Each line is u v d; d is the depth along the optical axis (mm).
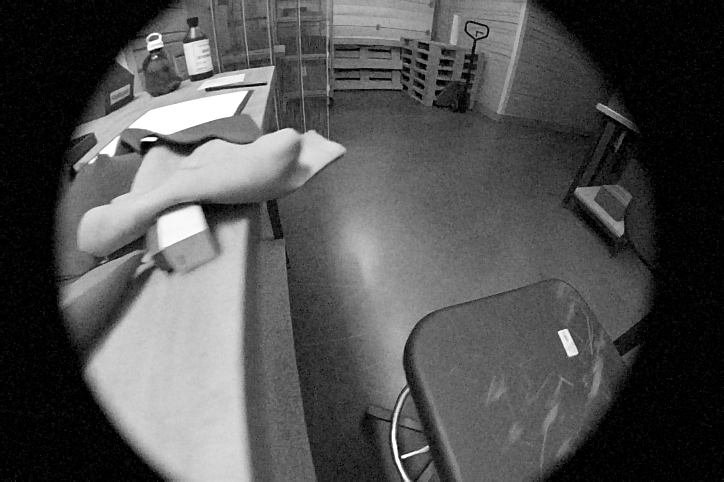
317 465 658
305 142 227
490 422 282
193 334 110
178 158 214
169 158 205
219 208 178
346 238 1381
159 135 194
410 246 1358
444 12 3310
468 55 3269
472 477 232
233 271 139
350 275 1210
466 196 1721
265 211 1519
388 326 1033
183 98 446
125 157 188
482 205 1658
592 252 1384
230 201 157
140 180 179
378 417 696
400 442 719
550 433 258
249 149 164
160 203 130
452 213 1575
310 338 982
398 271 1237
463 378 329
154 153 195
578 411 272
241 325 120
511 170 2080
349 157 2032
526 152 2442
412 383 342
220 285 131
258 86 467
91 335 94
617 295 1128
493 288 1177
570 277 1229
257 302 164
